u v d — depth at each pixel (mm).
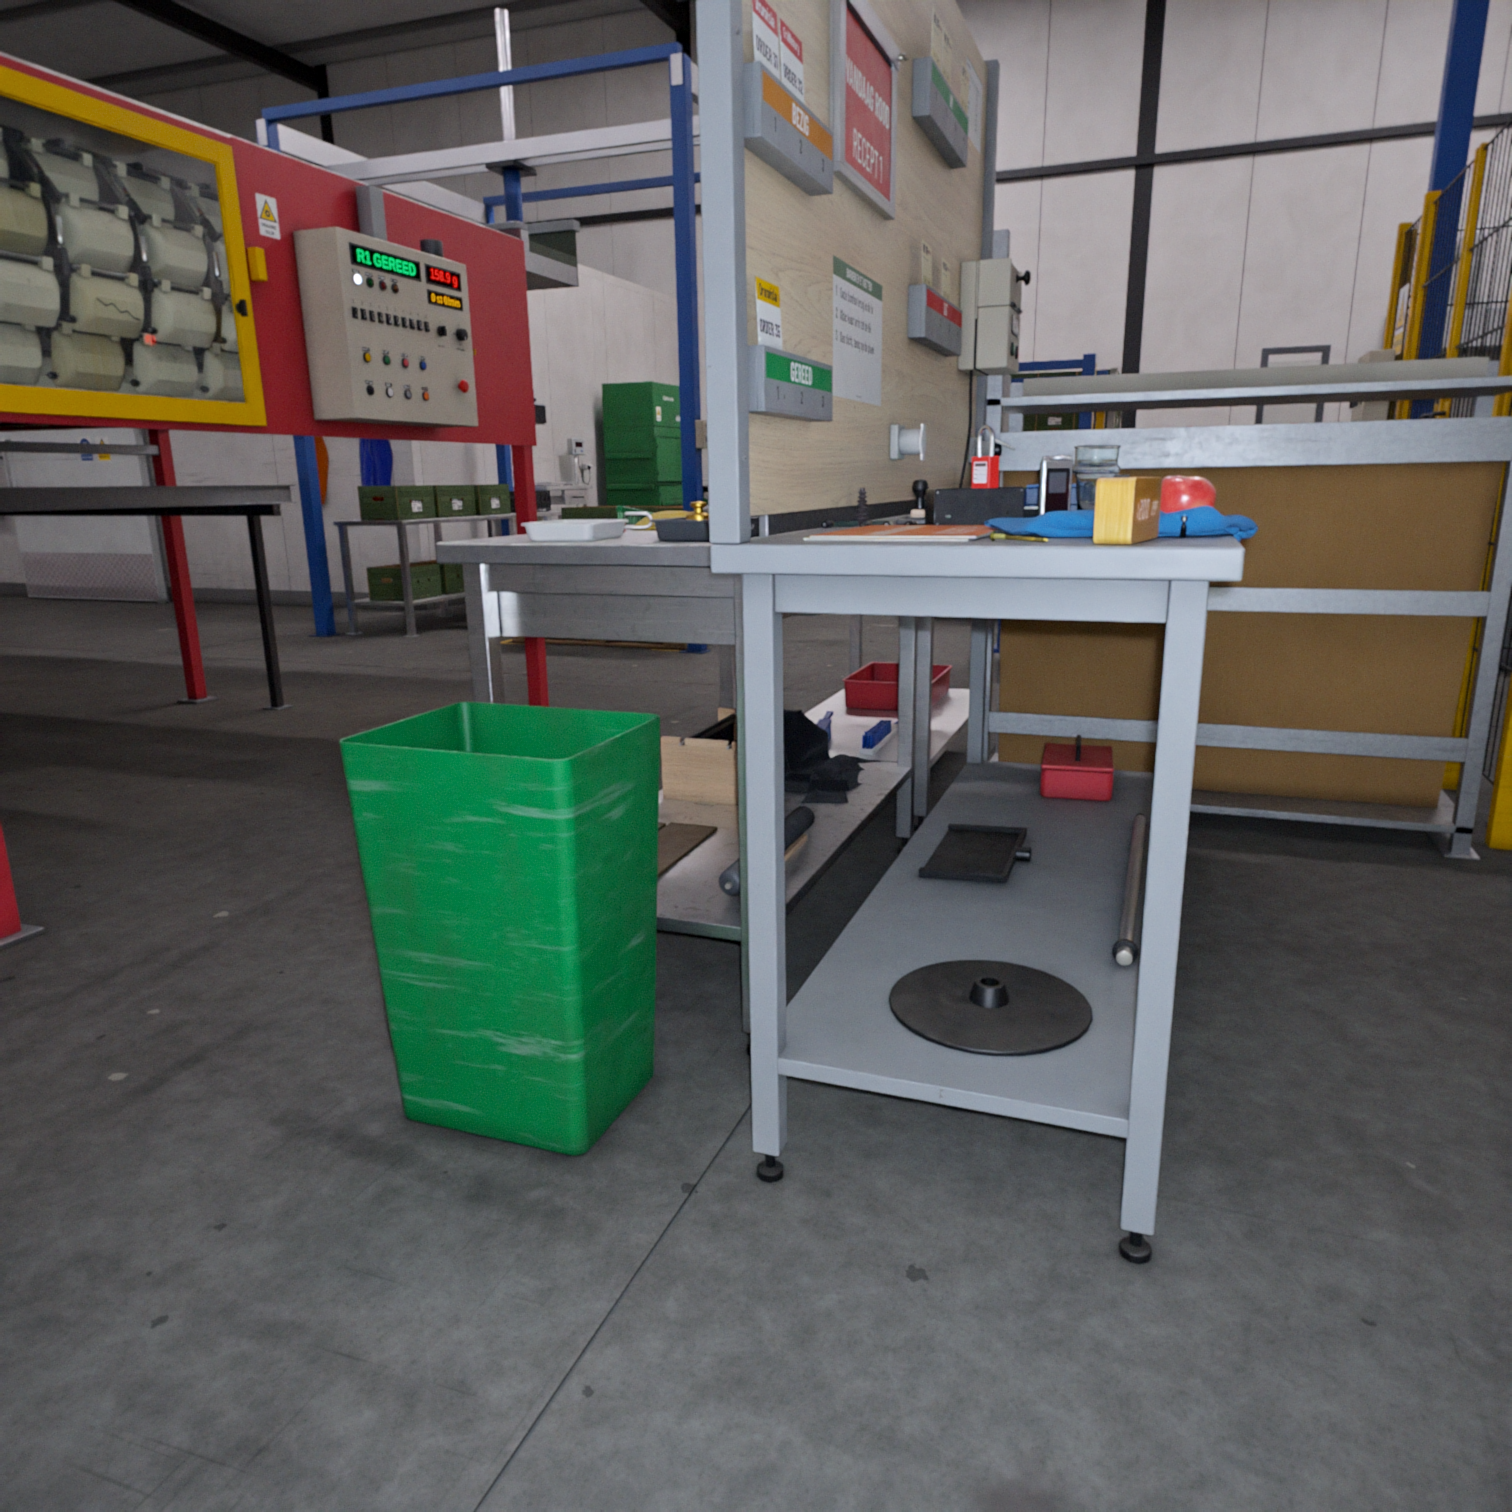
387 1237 1469
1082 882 2151
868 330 1857
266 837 3148
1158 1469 1112
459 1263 1417
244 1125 1731
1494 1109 1727
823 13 1529
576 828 1494
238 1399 1214
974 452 2805
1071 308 11324
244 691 5399
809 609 1351
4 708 5062
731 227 1237
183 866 2918
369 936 2446
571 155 6580
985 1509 1072
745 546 1321
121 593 9715
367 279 3125
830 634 7082
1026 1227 1469
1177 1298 1340
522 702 5030
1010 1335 1286
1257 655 2999
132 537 9517
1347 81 10089
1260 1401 1192
